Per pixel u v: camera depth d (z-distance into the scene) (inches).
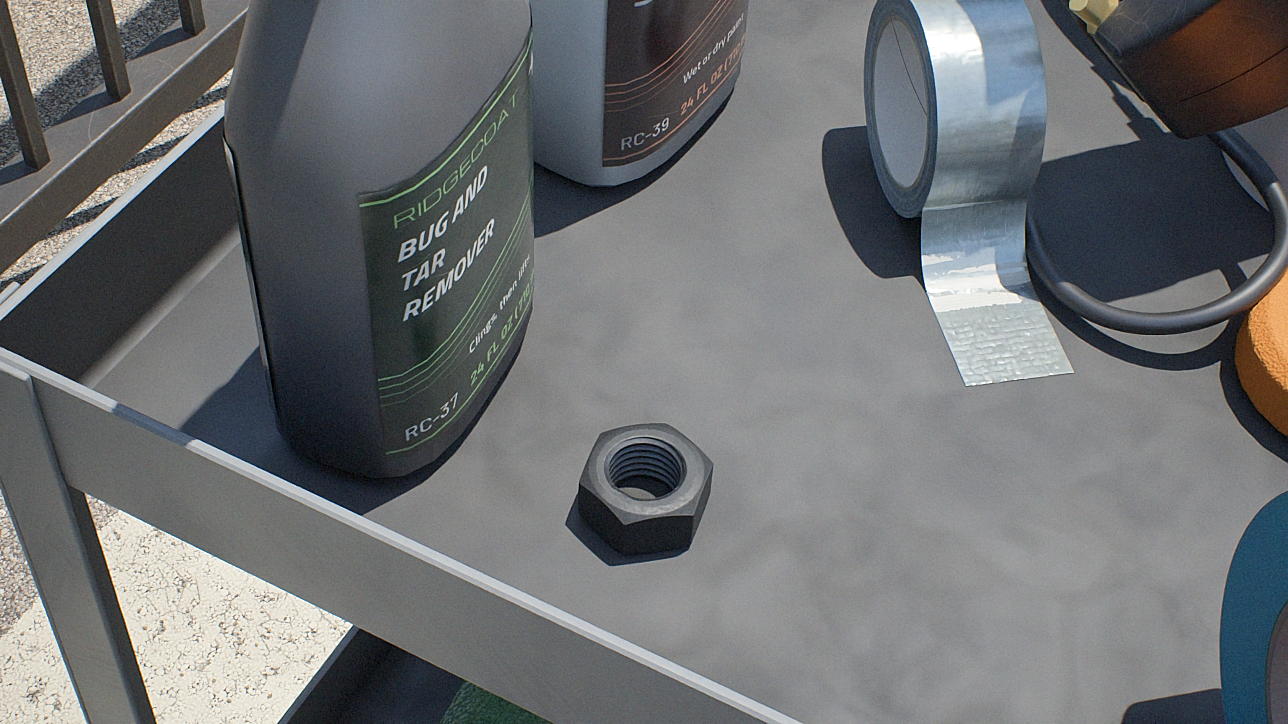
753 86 26.59
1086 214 25.00
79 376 21.99
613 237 24.28
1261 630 17.89
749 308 23.48
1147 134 26.23
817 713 19.39
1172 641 20.22
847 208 24.87
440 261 19.01
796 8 27.93
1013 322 23.49
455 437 21.36
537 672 18.61
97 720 25.63
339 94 17.21
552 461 21.60
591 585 20.40
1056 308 23.72
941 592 20.54
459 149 18.34
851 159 25.57
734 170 25.30
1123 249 24.55
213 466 19.01
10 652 56.34
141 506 20.51
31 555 22.73
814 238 24.43
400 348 19.38
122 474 20.19
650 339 23.03
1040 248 23.92
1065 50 27.51
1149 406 22.62
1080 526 21.27
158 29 77.82
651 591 20.38
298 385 20.15
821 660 19.85
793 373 22.74
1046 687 19.74
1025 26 22.85
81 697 25.37
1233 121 22.99
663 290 23.64
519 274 21.50
